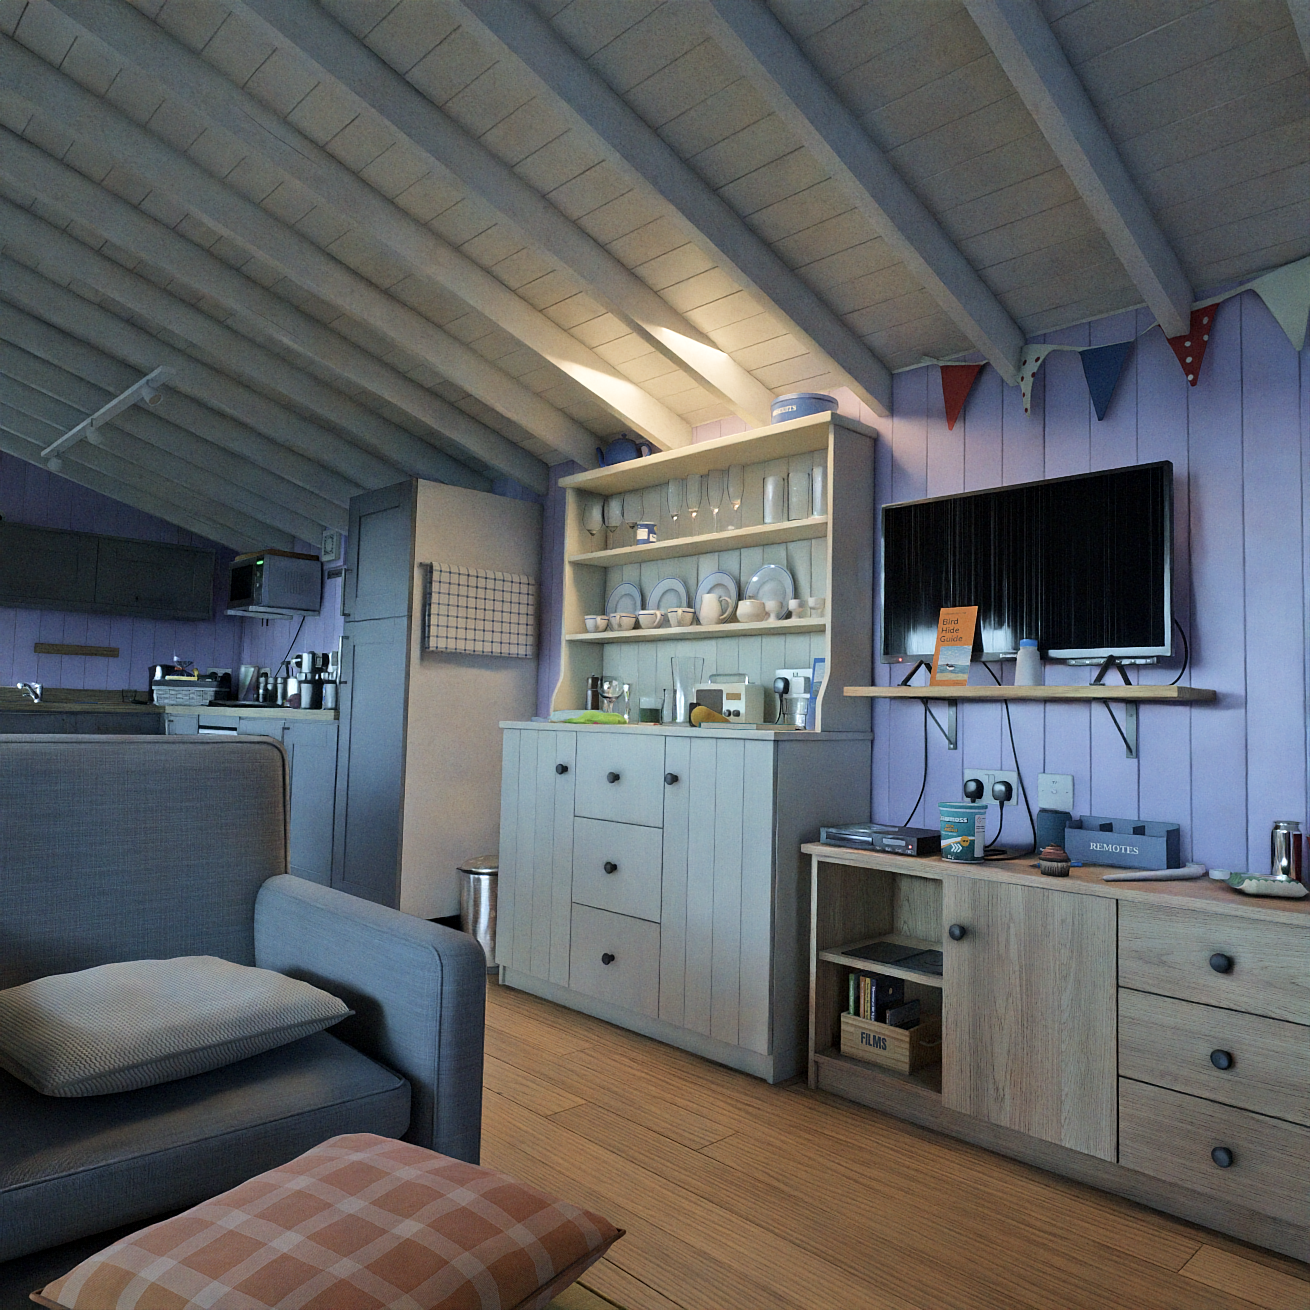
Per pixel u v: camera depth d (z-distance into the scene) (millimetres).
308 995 1311
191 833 1696
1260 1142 1704
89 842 1589
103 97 2470
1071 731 2381
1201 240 2099
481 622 3675
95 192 2821
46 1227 983
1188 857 2177
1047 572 2296
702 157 2200
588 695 3478
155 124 2520
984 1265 1640
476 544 3743
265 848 1779
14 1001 1231
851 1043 2386
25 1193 974
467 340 3186
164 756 1696
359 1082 1248
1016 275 2327
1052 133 1789
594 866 2931
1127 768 2283
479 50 2058
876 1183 1922
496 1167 1947
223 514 5401
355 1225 848
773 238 2398
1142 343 2318
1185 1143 1788
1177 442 2248
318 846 3930
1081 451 2407
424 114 2211
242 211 2717
